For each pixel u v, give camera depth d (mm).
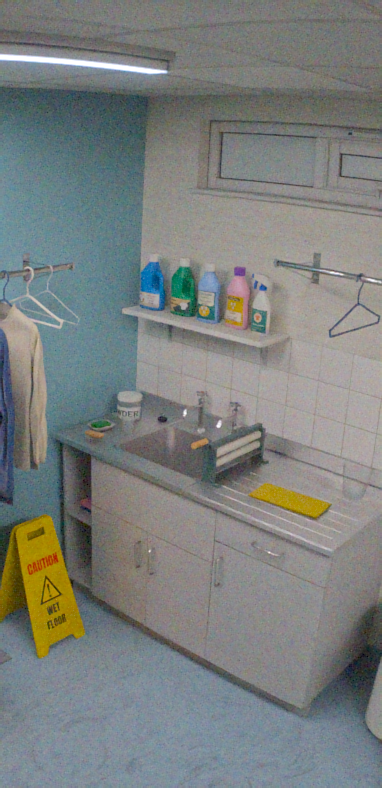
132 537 3248
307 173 3016
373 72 1795
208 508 2899
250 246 3188
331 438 3125
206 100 3151
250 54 1705
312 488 2990
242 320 3168
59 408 3476
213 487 2967
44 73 2295
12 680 3028
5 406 2558
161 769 2576
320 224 2931
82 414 3605
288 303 3125
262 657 2883
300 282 3061
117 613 3566
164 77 2430
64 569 3318
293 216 3007
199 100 3176
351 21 1124
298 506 2806
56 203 3140
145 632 3450
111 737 2738
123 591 3385
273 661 2847
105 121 3215
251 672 2944
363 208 2759
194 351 3534
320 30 1268
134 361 3796
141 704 2949
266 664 2876
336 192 2921
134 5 1138
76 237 3283
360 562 2806
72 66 2108
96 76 2431
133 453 3418
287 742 2739
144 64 1691
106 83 2708
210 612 3025
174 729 2807
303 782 2509
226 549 2883
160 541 3131
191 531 2991
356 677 3143
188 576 3064
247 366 3343
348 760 2619
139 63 1678
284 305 3141
